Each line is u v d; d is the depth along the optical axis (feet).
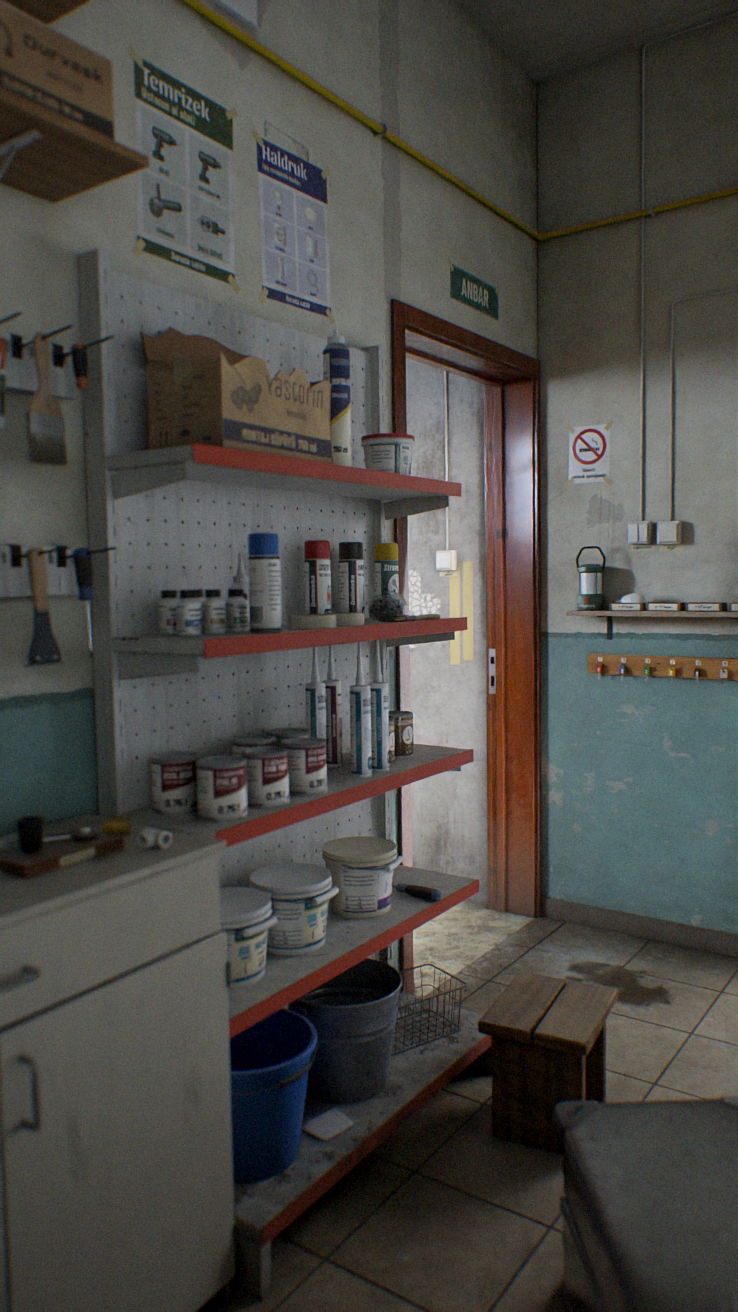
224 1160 5.654
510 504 12.001
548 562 11.895
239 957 6.244
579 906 11.942
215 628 6.289
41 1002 4.559
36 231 5.865
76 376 5.724
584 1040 6.969
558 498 11.761
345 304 8.506
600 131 11.148
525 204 11.423
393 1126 6.944
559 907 12.102
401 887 8.087
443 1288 5.864
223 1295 5.783
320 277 8.195
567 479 11.676
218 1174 5.614
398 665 9.328
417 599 13.054
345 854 7.541
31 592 5.755
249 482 6.959
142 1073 5.101
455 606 12.710
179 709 6.818
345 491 7.789
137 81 6.483
